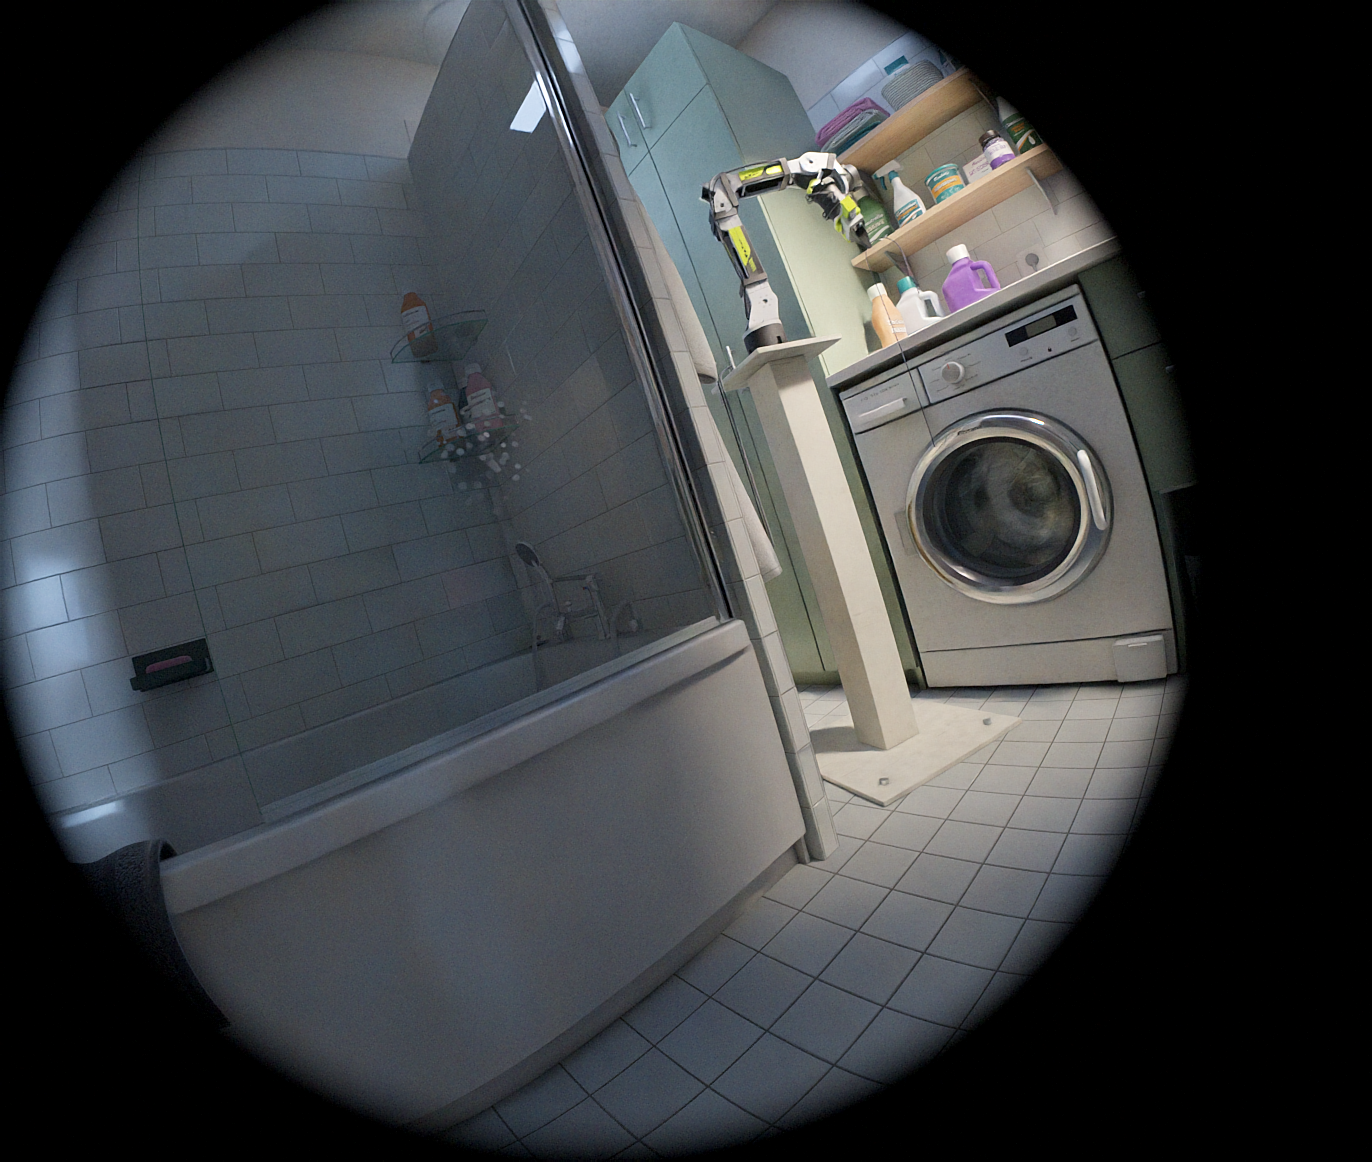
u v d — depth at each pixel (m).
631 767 0.699
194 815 0.924
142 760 0.954
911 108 1.342
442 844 0.556
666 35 1.498
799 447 1.145
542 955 0.585
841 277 1.596
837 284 1.569
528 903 0.591
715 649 0.802
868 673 1.128
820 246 1.567
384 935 0.505
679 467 0.866
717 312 1.648
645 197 1.761
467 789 0.582
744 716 0.824
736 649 0.826
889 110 1.557
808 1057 0.496
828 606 1.195
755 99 1.587
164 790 0.910
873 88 1.569
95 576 0.968
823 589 1.196
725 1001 0.623
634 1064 0.561
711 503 0.879
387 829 0.530
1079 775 0.782
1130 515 0.921
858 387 1.346
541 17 0.910
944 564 1.232
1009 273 1.437
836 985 0.588
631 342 0.870
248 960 0.435
